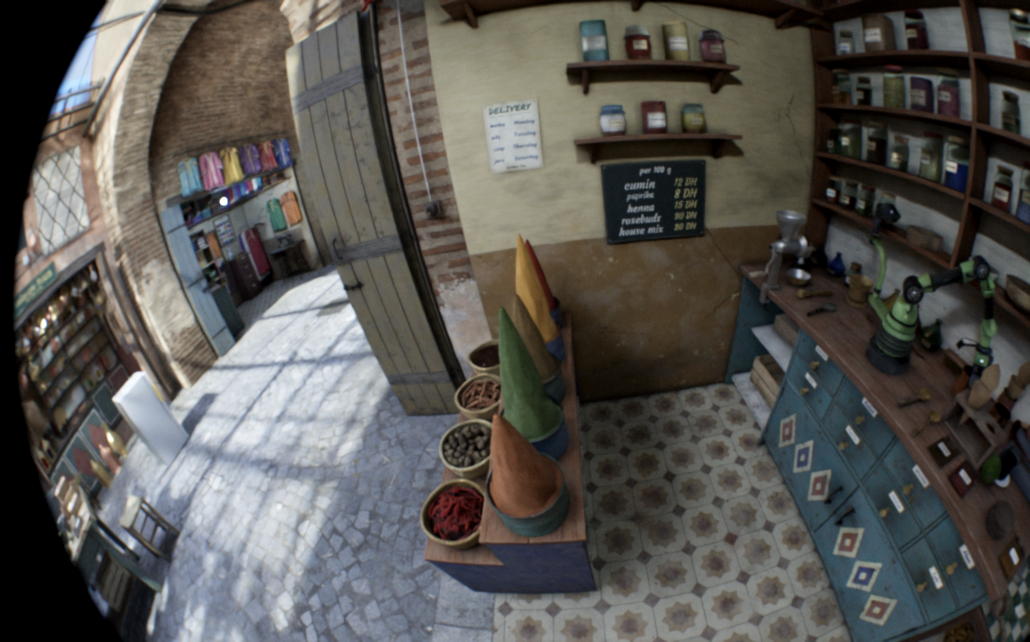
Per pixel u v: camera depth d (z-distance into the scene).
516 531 0.700
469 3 0.820
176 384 2.355
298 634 0.659
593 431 1.798
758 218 1.435
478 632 0.874
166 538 0.648
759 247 1.515
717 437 1.627
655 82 1.122
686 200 1.375
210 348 2.823
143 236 1.587
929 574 0.324
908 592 0.368
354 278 1.484
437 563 0.820
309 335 3.231
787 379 1.253
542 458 0.719
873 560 0.574
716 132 1.229
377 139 1.171
